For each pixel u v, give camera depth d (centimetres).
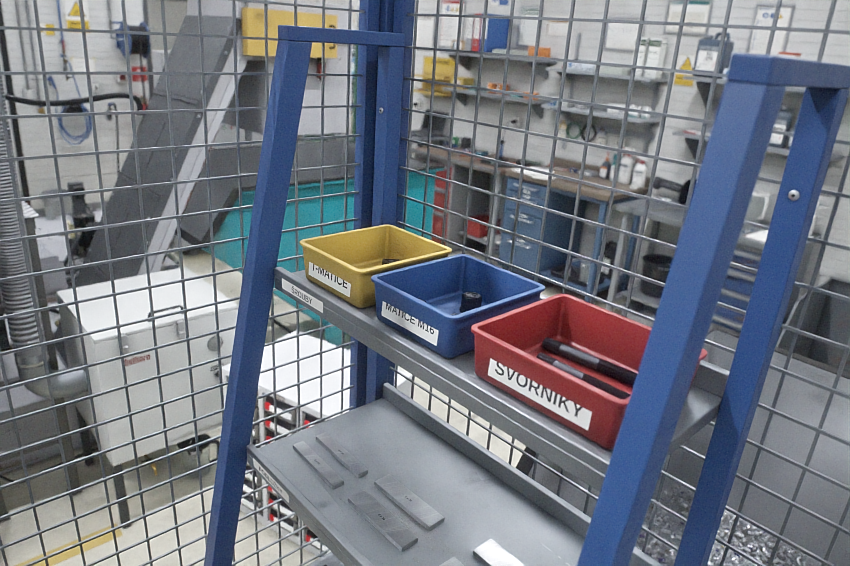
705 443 209.3
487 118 563.6
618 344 73.7
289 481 93.3
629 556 52.8
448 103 596.0
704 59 389.7
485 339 66.8
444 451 105.0
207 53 275.9
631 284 79.2
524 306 74.2
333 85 310.7
